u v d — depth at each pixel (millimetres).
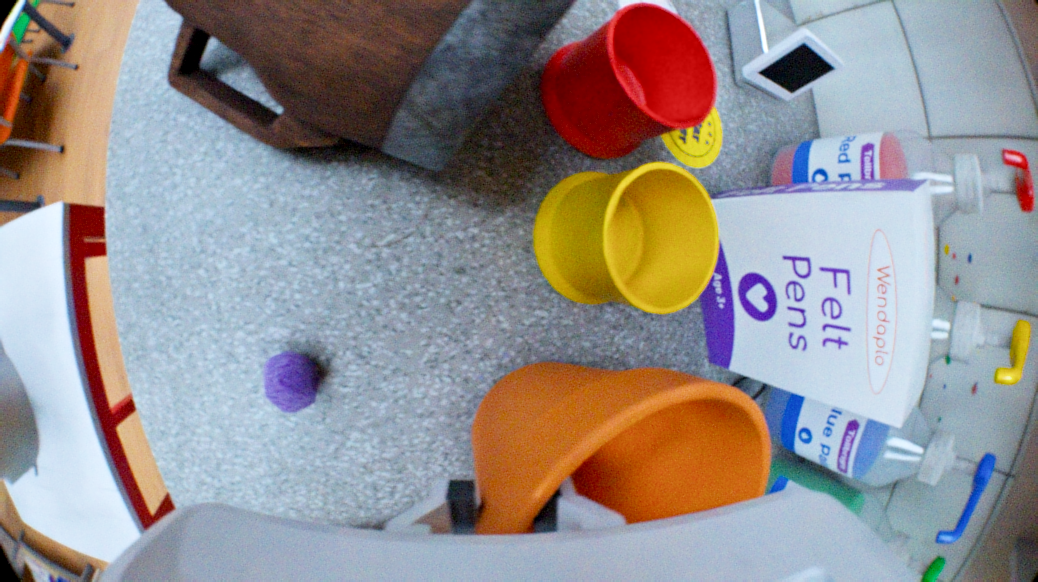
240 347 186
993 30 90
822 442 271
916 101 221
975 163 137
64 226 194
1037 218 111
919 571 157
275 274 190
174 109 154
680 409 189
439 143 131
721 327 280
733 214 235
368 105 116
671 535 88
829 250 176
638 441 231
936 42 171
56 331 192
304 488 205
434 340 226
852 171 229
